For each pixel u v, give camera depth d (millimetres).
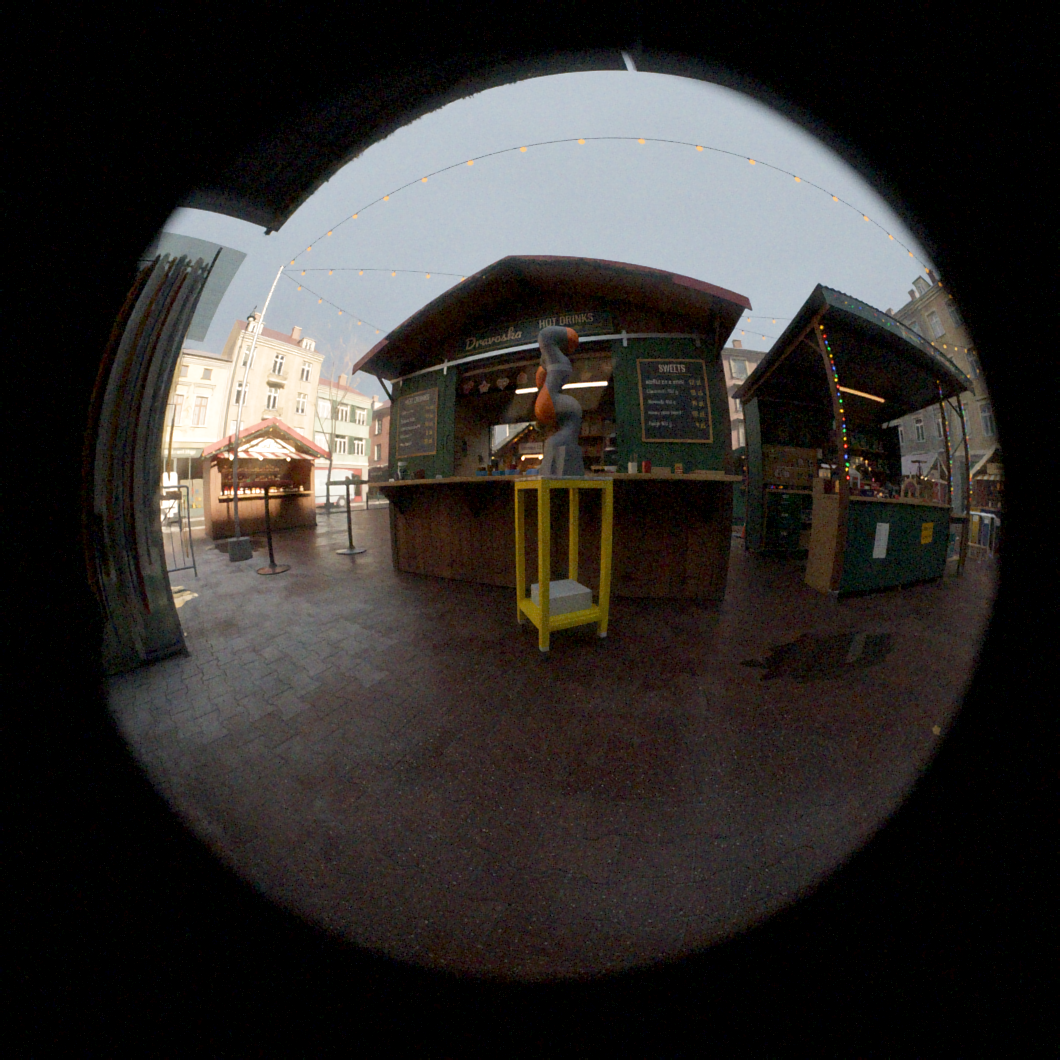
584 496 2209
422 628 1642
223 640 940
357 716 801
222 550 3038
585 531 2230
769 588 1967
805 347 1711
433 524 2696
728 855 210
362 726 755
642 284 1613
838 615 1189
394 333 2067
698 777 528
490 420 4859
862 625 943
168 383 501
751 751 549
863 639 817
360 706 863
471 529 2558
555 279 1917
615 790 555
